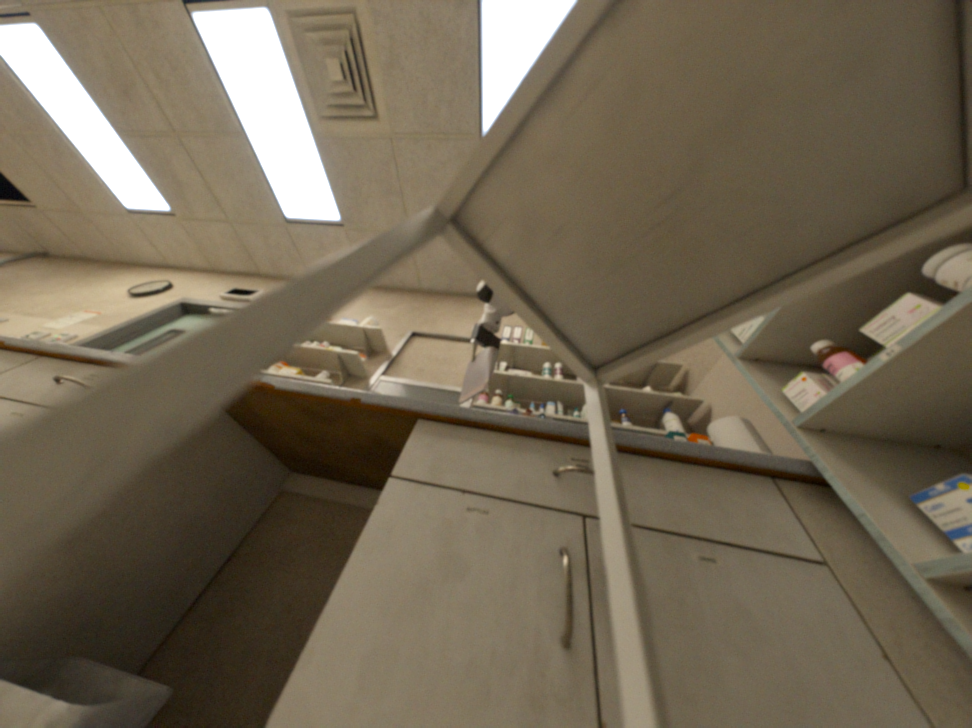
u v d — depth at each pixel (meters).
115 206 2.532
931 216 0.257
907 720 0.303
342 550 0.925
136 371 0.094
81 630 0.595
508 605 0.375
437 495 0.491
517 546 0.430
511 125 0.263
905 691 0.319
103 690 0.526
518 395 1.442
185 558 0.774
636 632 0.224
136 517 0.660
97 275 2.753
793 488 0.507
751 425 0.741
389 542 0.433
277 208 2.244
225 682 0.698
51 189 2.540
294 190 2.124
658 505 0.481
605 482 0.329
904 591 0.391
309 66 1.614
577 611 0.371
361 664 0.332
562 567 0.410
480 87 1.556
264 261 2.632
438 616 0.366
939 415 0.469
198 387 0.103
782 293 0.318
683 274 0.347
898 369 0.428
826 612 0.373
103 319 2.087
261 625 0.781
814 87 0.228
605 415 0.407
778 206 0.284
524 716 0.303
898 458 0.496
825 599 0.384
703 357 1.312
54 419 0.078
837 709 0.309
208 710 0.664
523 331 2.010
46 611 0.545
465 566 0.409
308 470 1.054
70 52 1.783
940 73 0.212
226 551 0.887
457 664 0.333
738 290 0.348
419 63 1.506
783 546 0.434
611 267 0.358
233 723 0.649
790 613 0.372
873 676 0.328
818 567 0.413
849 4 0.200
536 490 0.500
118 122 2.021
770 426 0.917
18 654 0.519
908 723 0.302
